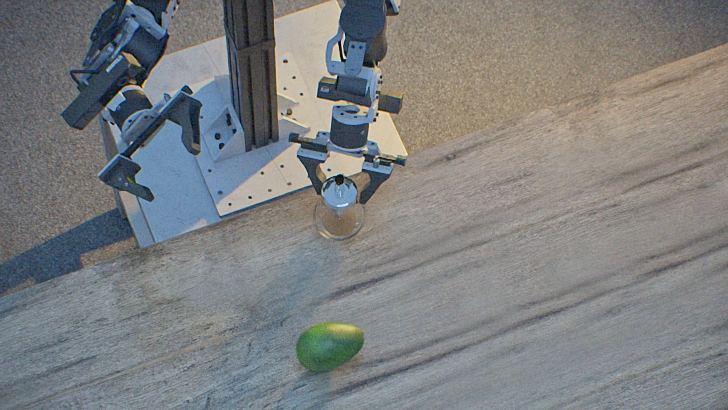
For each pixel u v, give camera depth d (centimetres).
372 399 299.5
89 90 278.6
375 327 304.3
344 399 299.4
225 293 306.1
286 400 299.2
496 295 306.8
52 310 304.5
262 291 306.4
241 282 306.9
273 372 301.0
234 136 337.2
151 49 290.8
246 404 298.8
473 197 313.5
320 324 297.9
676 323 305.4
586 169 315.9
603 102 320.9
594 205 313.3
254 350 302.4
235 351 302.2
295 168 341.9
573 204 313.4
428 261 308.9
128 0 291.7
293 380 300.5
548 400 299.9
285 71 349.6
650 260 309.6
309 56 352.1
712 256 310.1
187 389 299.6
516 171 315.5
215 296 305.9
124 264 307.8
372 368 301.5
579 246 310.4
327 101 348.5
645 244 310.7
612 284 307.9
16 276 385.8
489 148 317.1
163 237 337.3
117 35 290.2
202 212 339.3
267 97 331.6
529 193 314.0
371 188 303.8
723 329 305.1
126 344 302.4
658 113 320.2
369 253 309.3
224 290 306.3
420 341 303.4
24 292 305.6
